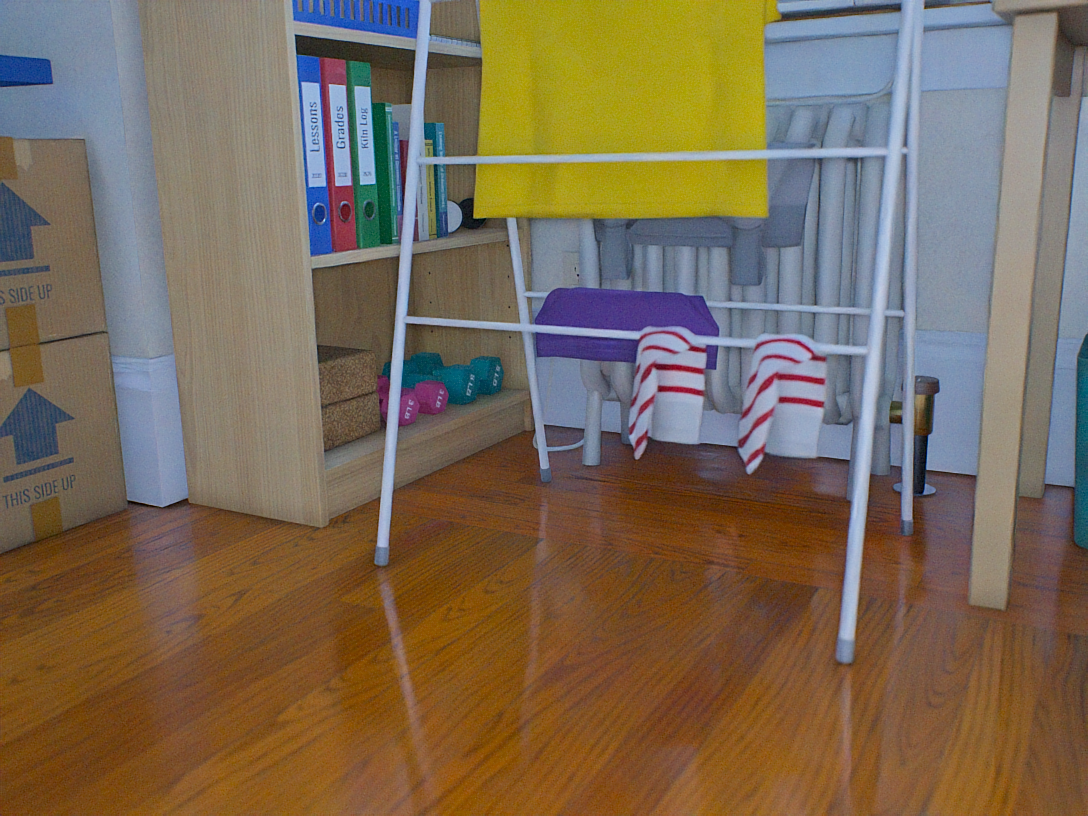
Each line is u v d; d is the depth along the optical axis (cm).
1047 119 121.4
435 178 193.4
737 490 184.5
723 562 152.3
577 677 119.7
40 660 126.9
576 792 98.3
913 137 137.6
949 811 94.7
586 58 138.4
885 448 190.1
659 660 123.3
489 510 176.6
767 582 145.0
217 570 153.2
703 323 161.6
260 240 163.6
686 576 147.6
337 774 102.0
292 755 105.4
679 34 131.3
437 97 221.2
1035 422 175.2
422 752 105.4
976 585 135.8
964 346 186.2
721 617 134.4
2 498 160.9
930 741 105.8
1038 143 122.2
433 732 108.9
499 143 146.1
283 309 164.2
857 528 120.8
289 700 116.0
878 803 96.0
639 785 99.2
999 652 124.1
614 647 126.8
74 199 166.9
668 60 132.5
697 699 114.5
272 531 168.8
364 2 170.1
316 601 141.7
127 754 106.4
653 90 134.6
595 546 159.5
